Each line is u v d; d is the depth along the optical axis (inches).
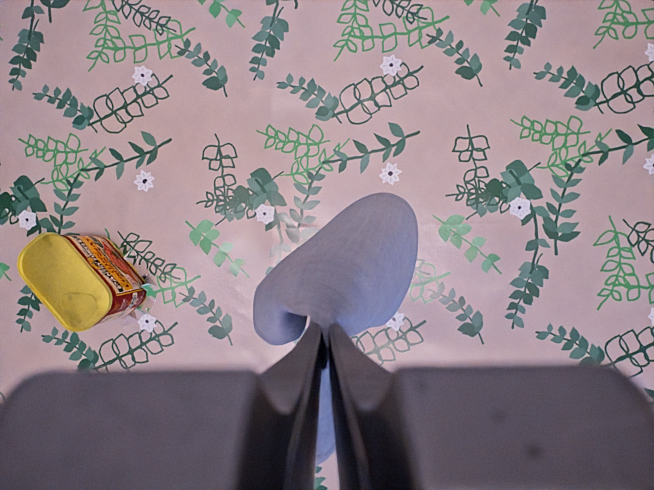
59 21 18.98
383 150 18.13
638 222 17.49
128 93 18.70
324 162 18.29
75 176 19.00
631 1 17.44
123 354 18.78
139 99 18.68
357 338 18.26
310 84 18.19
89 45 18.90
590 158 17.59
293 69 18.30
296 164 18.36
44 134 19.07
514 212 17.80
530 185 17.75
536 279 17.77
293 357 3.89
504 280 17.85
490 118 17.83
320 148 18.29
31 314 19.18
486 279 17.90
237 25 18.48
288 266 8.04
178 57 18.65
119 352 18.80
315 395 4.12
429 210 18.02
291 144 18.37
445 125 17.95
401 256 11.68
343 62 18.18
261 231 18.47
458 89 17.82
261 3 18.36
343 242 8.83
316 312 5.46
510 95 17.73
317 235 10.74
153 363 18.69
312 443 3.86
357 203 13.86
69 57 18.97
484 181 17.87
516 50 17.73
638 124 17.46
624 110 17.49
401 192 18.09
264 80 18.28
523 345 17.81
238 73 18.46
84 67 18.92
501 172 17.82
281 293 6.68
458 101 17.88
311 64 18.27
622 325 17.57
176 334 18.73
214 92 18.47
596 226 17.59
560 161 17.67
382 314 12.28
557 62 17.58
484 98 17.81
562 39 17.62
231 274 18.58
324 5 18.23
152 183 18.78
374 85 18.02
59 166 19.04
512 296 17.84
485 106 17.83
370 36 18.12
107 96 18.76
